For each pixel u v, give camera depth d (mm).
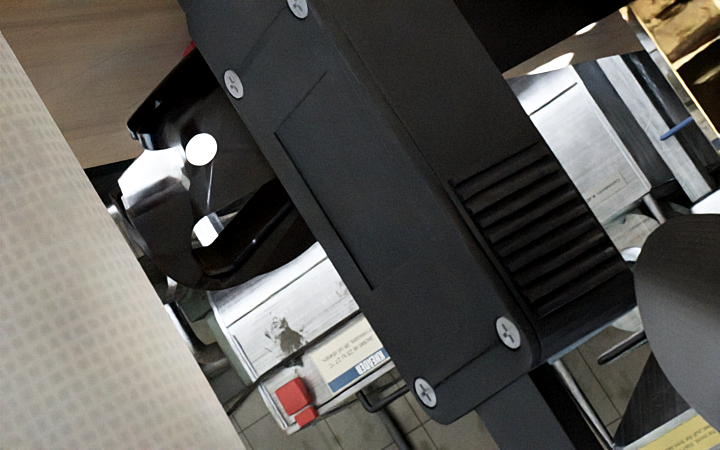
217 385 4881
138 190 372
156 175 372
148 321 268
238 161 372
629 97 3608
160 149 368
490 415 244
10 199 266
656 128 3587
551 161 238
